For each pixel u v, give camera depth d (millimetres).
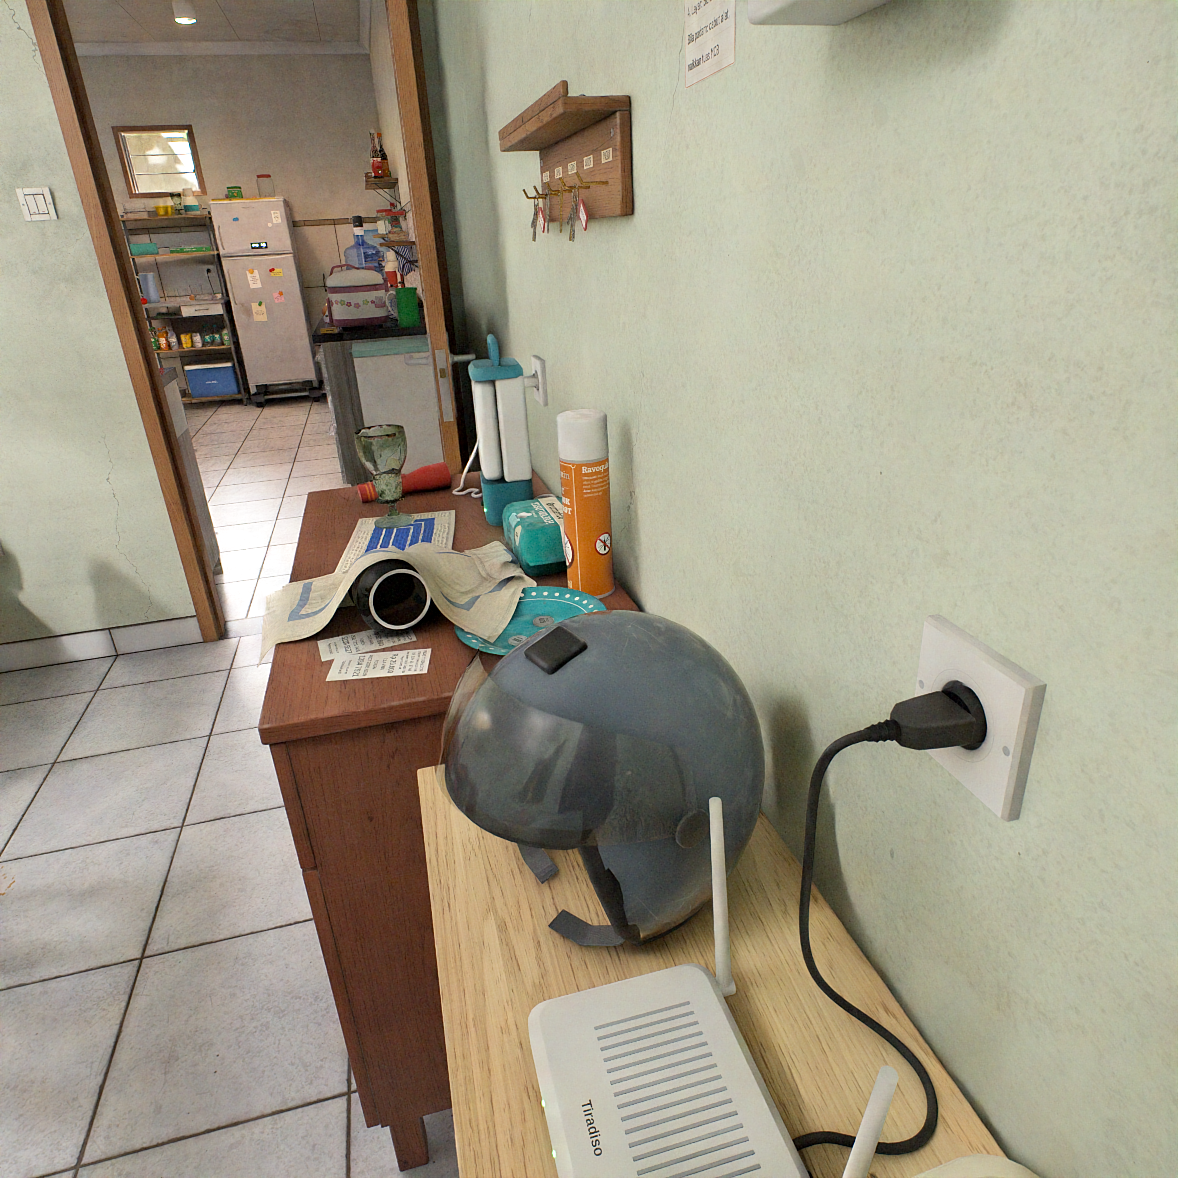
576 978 589
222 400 7353
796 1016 552
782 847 701
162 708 2436
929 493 463
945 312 428
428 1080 1117
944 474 448
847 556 560
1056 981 421
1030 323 373
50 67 2130
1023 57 355
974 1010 495
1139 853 358
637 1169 437
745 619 752
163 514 2636
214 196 6740
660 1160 440
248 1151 1228
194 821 1945
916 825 526
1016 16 355
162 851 1854
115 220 2346
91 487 2550
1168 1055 359
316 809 907
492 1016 564
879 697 547
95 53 6185
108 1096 1320
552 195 1123
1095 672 367
